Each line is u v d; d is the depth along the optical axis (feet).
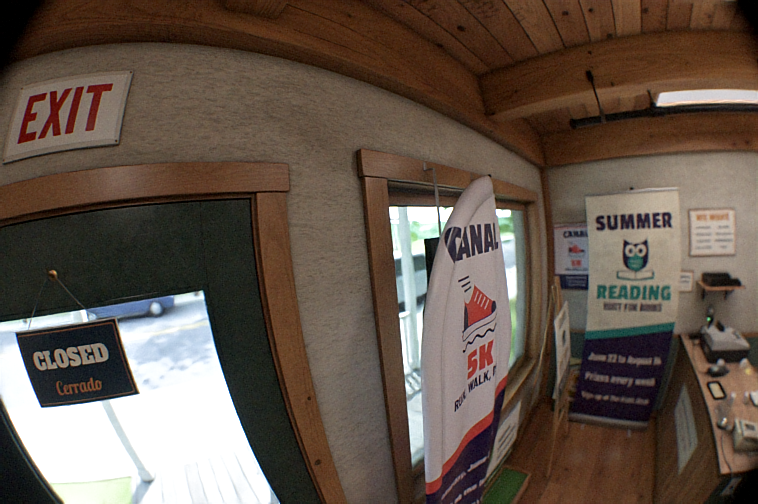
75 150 0.762
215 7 1.115
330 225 2.156
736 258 2.676
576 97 2.870
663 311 4.246
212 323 1.494
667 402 3.851
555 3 1.795
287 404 1.805
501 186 4.495
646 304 4.638
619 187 5.384
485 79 3.763
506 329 2.876
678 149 3.694
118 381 0.929
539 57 2.998
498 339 2.724
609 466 3.680
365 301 2.394
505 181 4.853
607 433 4.834
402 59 2.493
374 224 2.404
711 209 3.260
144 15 0.757
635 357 4.788
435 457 1.774
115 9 0.565
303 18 1.640
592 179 5.953
